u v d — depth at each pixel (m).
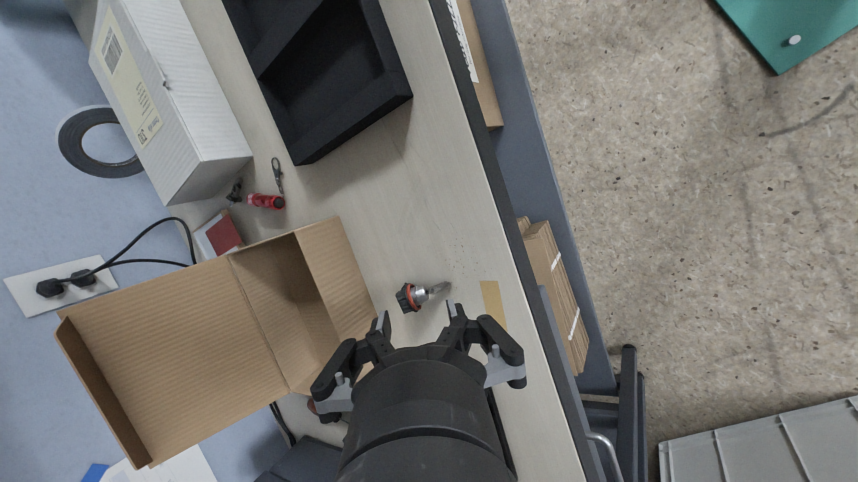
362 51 0.283
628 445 0.783
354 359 0.238
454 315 0.255
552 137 1.043
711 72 0.801
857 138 0.714
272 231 0.473
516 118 0.866
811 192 0.779
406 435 0.121
